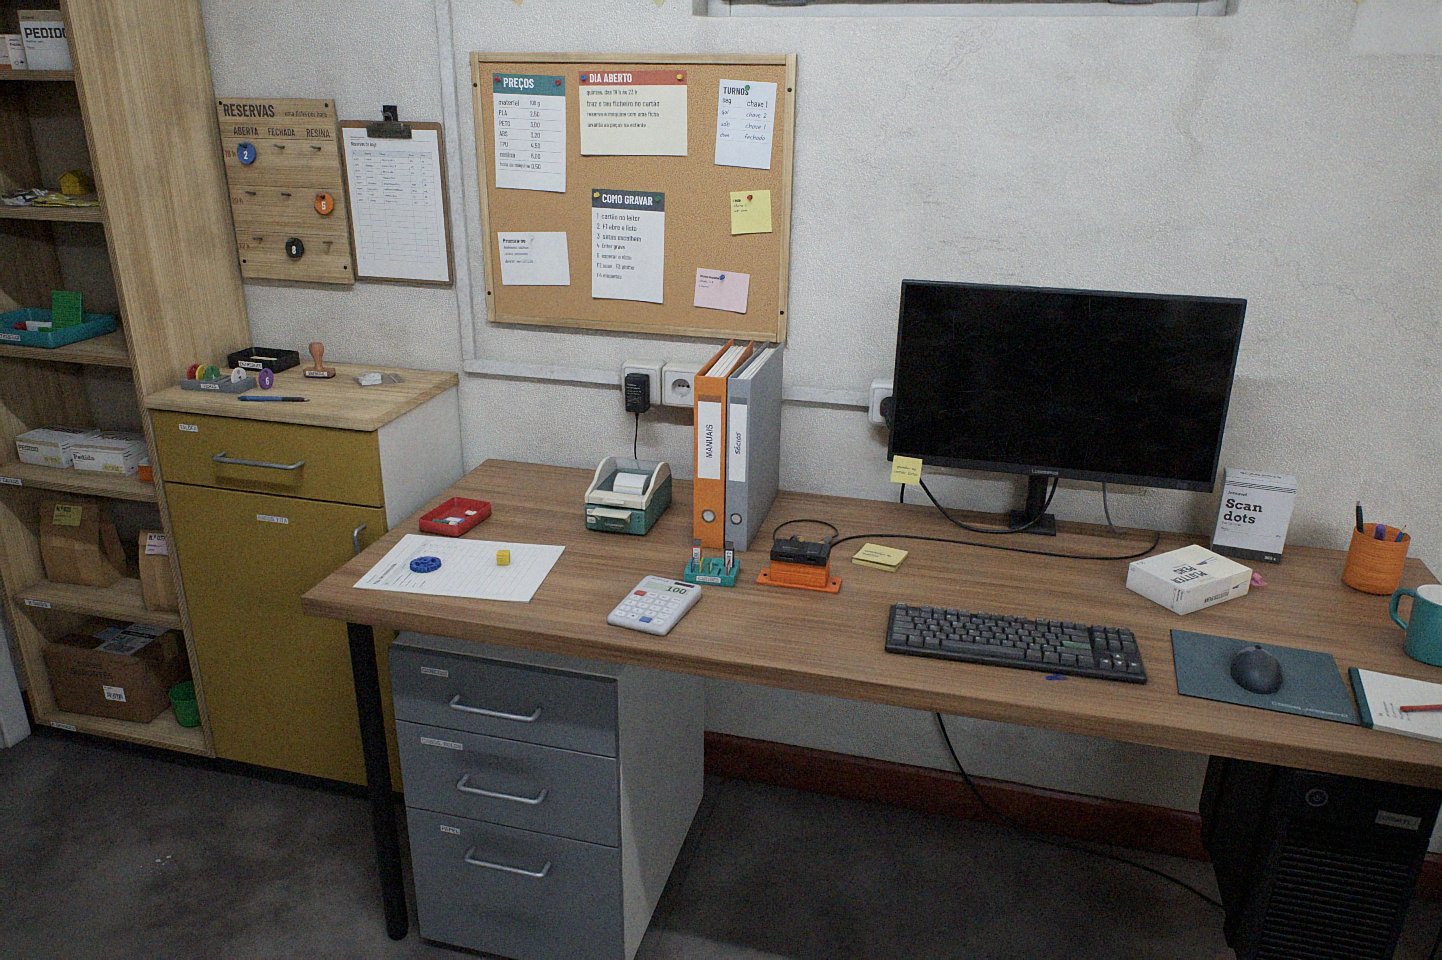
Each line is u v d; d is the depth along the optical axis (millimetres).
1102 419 1758
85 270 2410
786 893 2099
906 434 1851
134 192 2002
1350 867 1420
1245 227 1771
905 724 2281
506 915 1877
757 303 2024
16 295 2323
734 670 1516
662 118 1946
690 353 2110
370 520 2043
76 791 2371
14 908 2042
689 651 1535
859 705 2295
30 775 2422
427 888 1905
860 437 2079
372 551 1840
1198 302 1669
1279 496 1789
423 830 1856
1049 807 2243
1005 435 1807
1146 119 1753
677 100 1928
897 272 1948
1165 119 1746
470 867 1858
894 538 1913
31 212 2006
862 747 2330
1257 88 1697
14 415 2349
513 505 2039
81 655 2446
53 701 2533
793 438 2116
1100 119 1771
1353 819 1394
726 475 1811
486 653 1717
